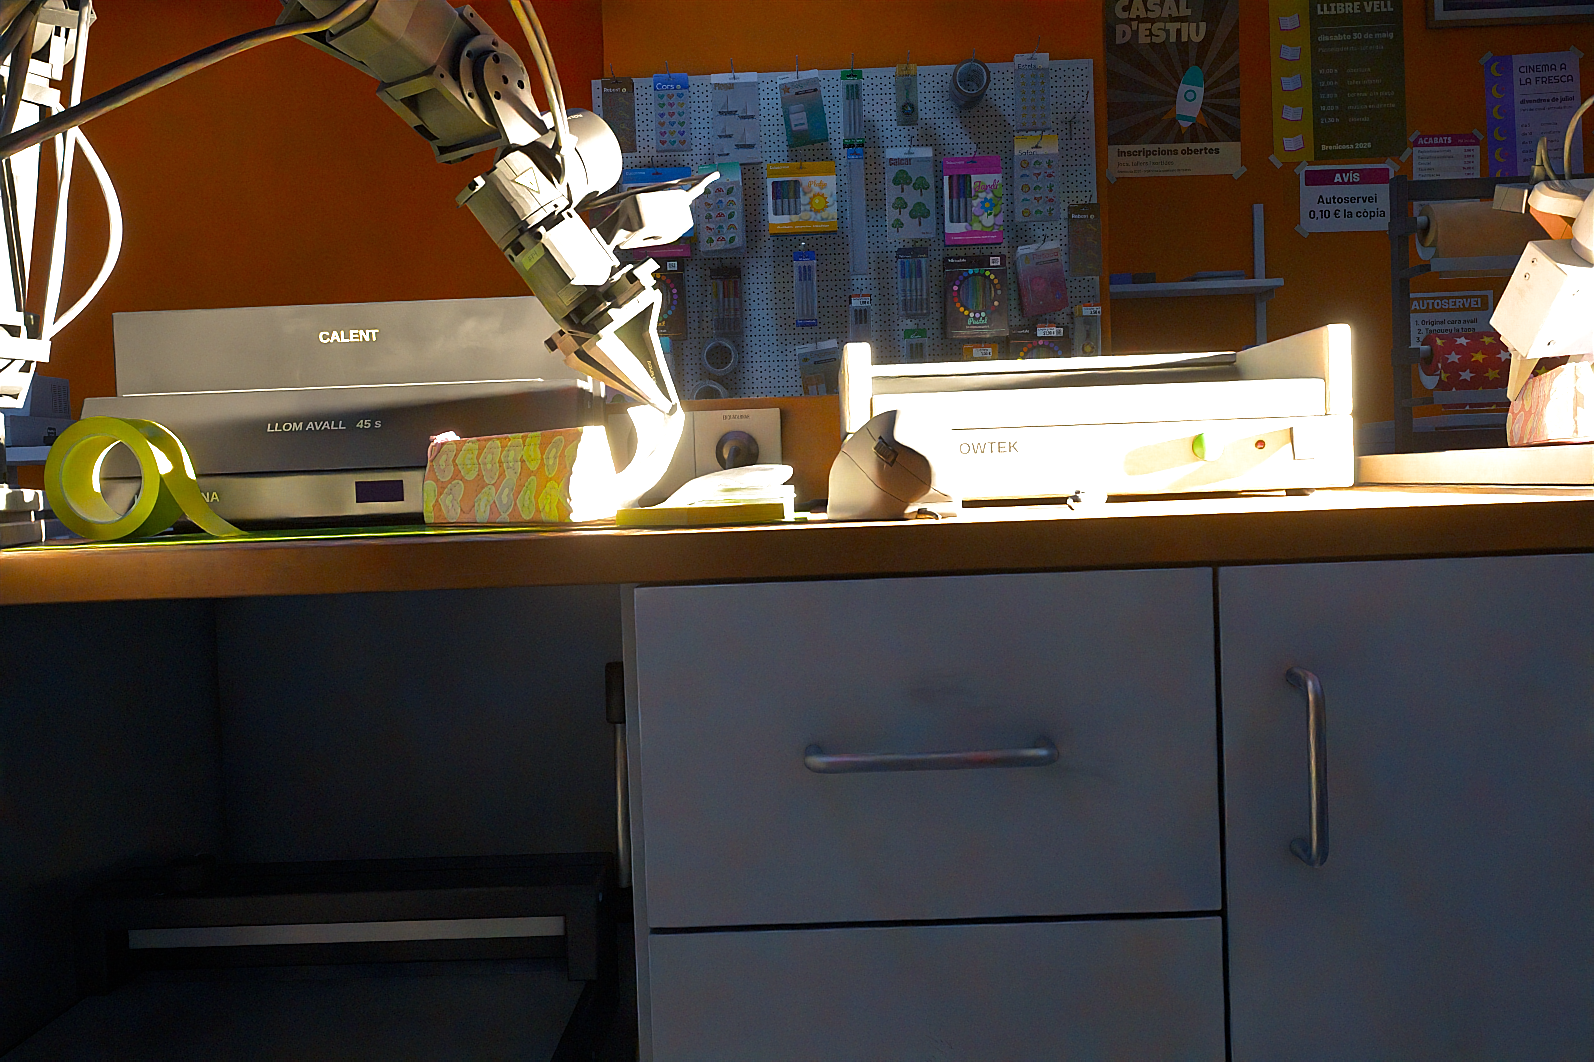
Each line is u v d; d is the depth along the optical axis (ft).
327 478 3.579
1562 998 2.387
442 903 3.240
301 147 13.824
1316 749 2.266
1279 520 2.367
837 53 12.407
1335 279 13.699
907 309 11.860
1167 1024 2.400
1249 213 13.691
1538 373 8.527
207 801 4.263
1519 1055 2.391
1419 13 13.596
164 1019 3.096
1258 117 13.657
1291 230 13.690
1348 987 2.392
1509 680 2.369
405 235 13.837
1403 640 2.370
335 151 13.820
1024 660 2.382
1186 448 3.229
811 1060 2.412
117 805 3.724
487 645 4.354
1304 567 2.369
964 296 11.973
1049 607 2.378
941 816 2.394
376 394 3.672
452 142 2.878
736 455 3.938
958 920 2.424
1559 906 2.381
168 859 3.999
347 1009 3.116
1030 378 3.852
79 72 3.201
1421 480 3.818
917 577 2.384
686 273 12.399
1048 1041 2.404
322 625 4.360
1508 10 13.551
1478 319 13.684
